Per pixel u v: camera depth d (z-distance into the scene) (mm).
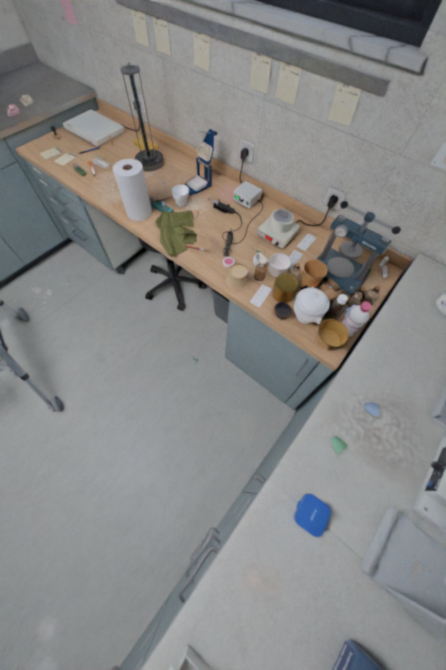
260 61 1106
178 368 1894
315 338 1115
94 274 2257
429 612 526
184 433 1699
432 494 725
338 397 902
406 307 1072
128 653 1256
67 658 1245
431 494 728
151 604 1334
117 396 1797
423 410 888
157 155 1613
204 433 1702
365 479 793
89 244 2062
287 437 1216
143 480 1577
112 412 1750
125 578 1377
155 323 2055
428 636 644
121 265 2181
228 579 685
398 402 898
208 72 1275
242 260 1299
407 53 828
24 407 1754
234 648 629
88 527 1471
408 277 1141
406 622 655
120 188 1273
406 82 887
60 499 1527
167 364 1906
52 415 1734
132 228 1383
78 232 2038
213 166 1602
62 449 1645
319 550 715
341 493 776
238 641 634
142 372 1876
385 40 872
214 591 674
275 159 1350
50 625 1294
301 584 683
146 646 884
